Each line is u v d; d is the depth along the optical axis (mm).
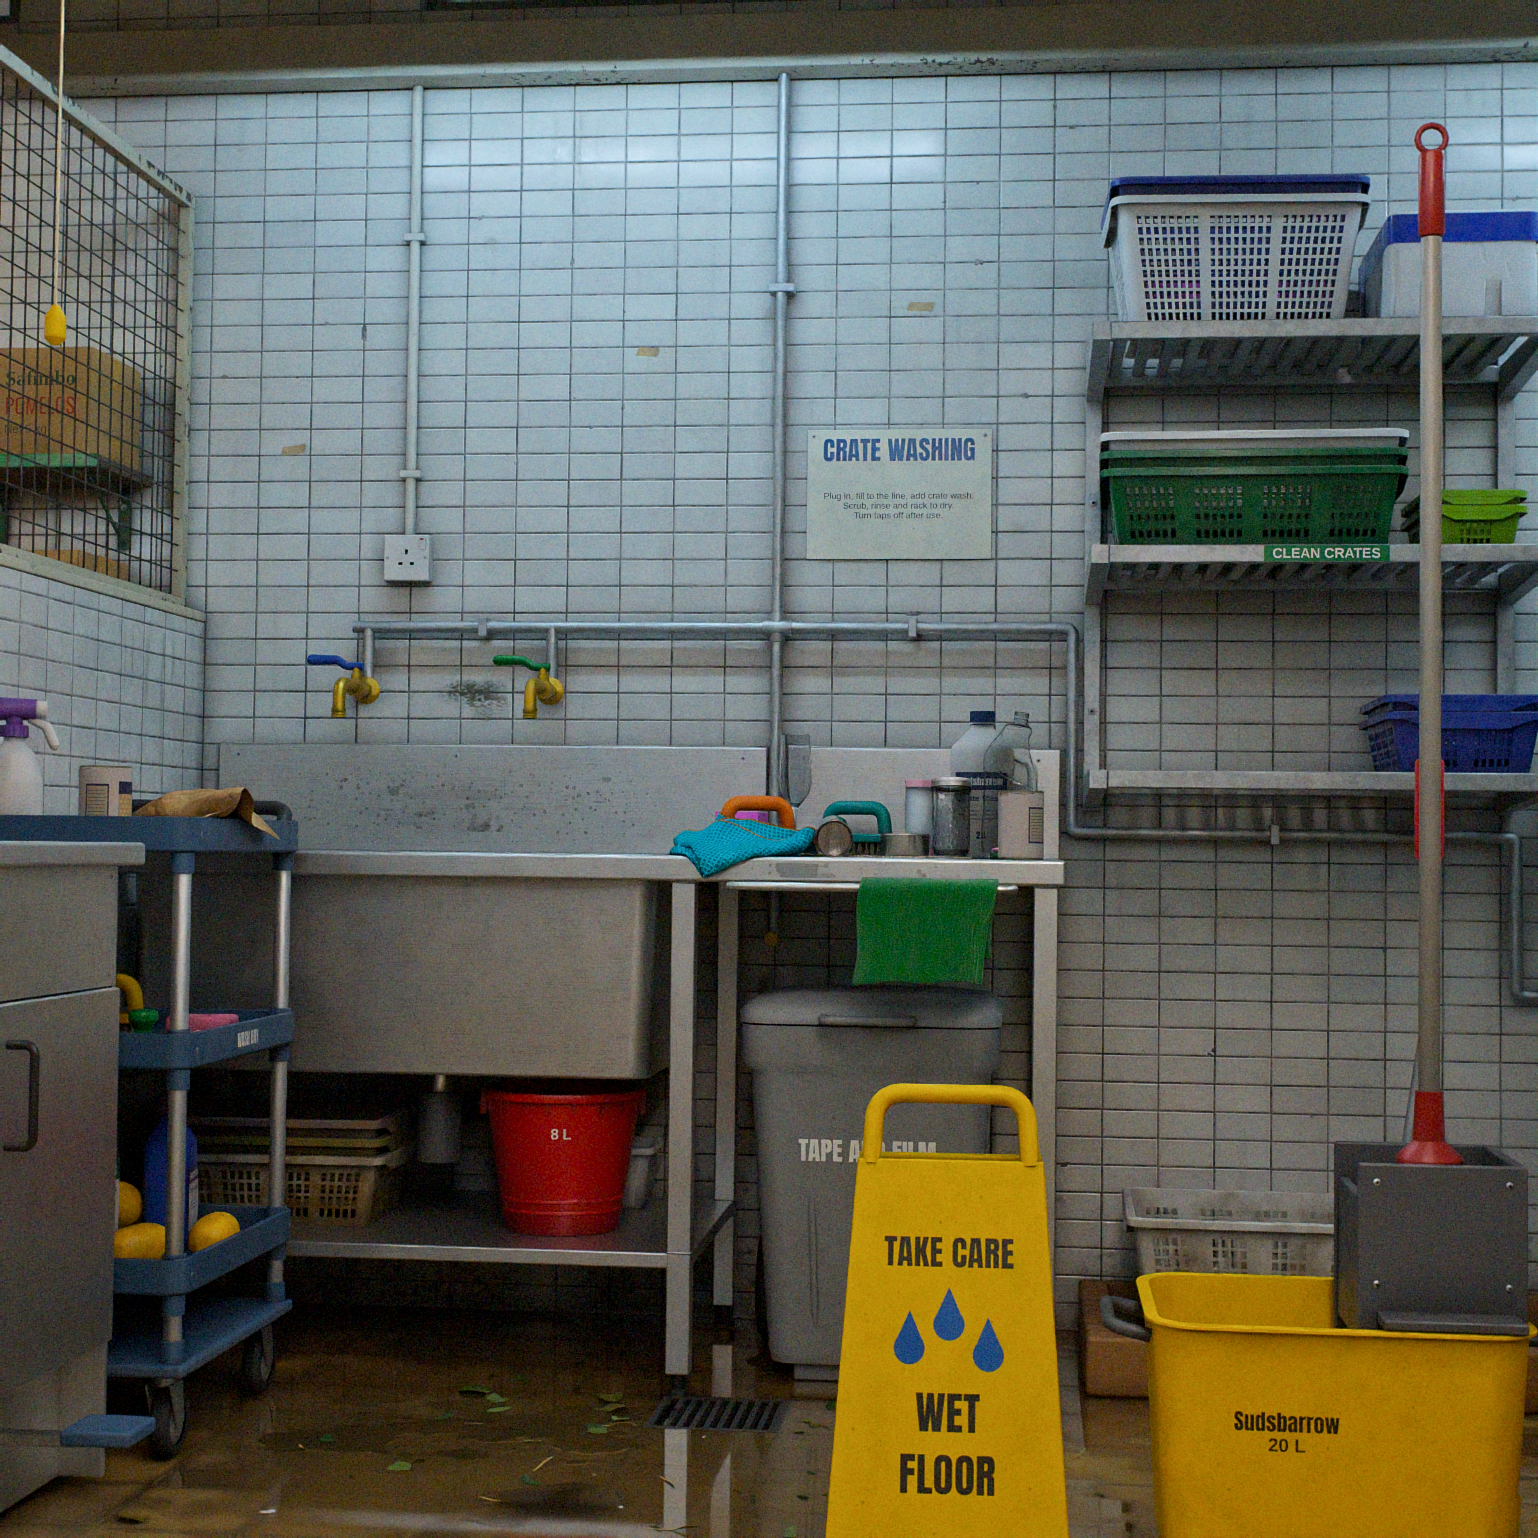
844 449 4204
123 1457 3184
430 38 4248
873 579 4195
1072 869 4136
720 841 3658
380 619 4296
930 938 3478
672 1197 3583
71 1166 2875
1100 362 3886
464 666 4275
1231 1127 4088
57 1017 2830
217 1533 2839
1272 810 4100
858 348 4214
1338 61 4113
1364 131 4125
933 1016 3617
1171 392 4147
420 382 4304
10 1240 2704
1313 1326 2705
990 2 4209
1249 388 4132
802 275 4230
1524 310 3692
